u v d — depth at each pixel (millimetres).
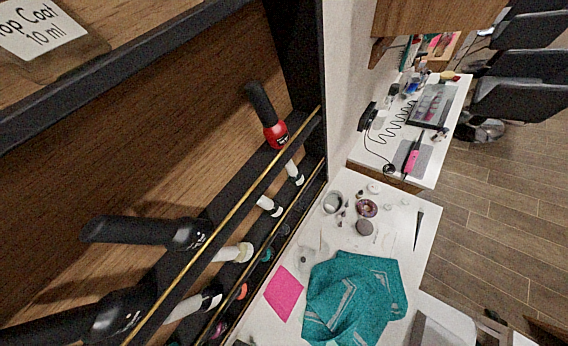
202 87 110
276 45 143
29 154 67
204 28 60
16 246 74
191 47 95
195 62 100
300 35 122
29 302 86
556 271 952
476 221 1188
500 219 1155
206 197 156
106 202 94
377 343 444
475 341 776
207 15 59
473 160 1429
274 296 565
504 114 1185
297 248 643
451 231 1197
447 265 1101
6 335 69
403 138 786
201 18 58
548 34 1403
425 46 1102
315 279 537
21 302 84
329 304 484
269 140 162
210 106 120
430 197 1364
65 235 86
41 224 78
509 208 1175
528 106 1080
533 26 1414
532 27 1421
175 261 136
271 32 135
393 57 655
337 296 493
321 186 384
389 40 426
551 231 1049
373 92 635
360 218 638
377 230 594
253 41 125
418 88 905
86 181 84
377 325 444
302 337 479
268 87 159
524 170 1278
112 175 91
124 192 99
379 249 560
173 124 105
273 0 112
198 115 116
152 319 115
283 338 506
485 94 1264
